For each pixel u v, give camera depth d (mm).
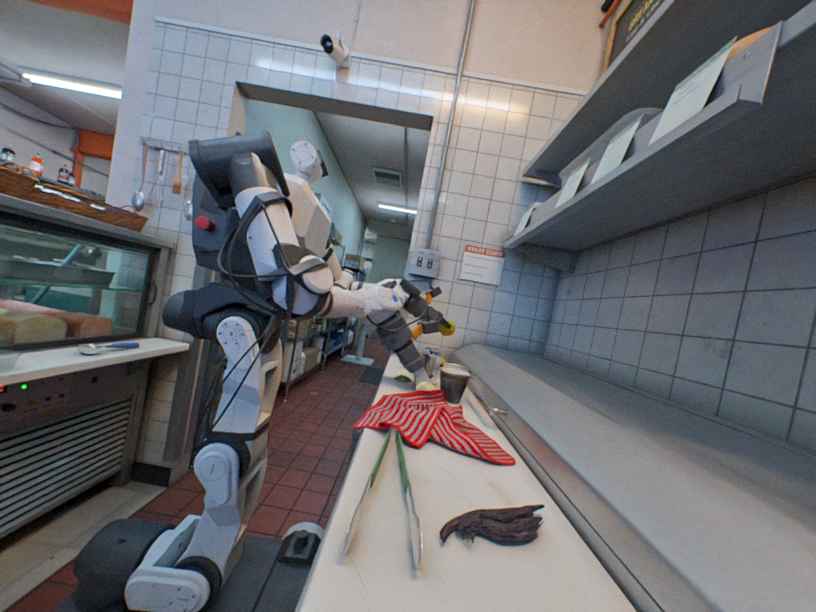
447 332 1174
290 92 1368
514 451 516
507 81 1326
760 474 315
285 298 540
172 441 1408
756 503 250
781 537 223
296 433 2144
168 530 833
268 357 866
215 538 760
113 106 3862
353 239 6107
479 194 1347
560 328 1251
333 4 1340
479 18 1327
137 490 1360
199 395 1510
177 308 731
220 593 840
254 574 909
